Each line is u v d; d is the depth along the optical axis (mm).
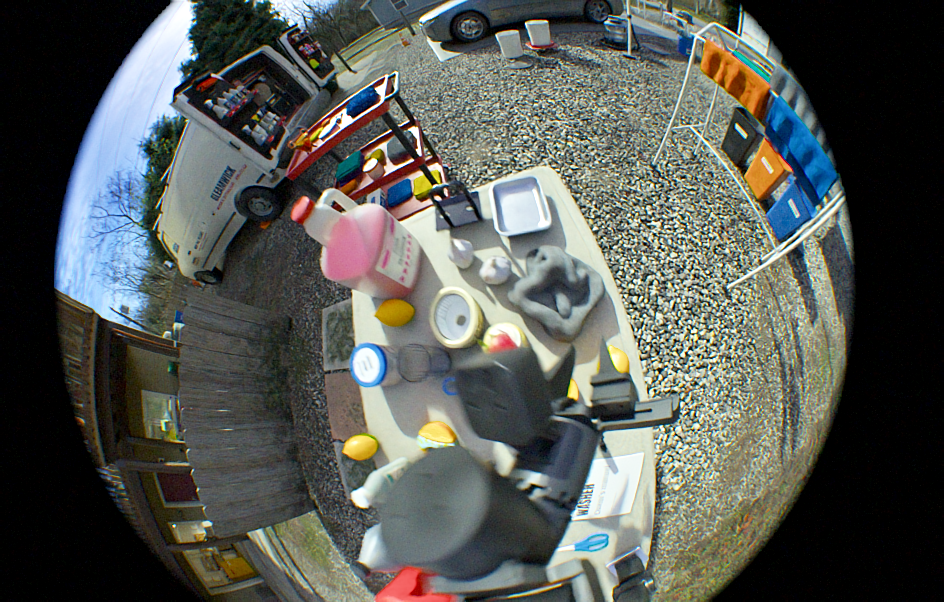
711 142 816
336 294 1688
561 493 89
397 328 505
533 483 96
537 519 68
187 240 2141
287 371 1594
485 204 512
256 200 2289
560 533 69
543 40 1616
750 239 613
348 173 1186
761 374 407
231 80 1201
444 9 1934
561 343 375
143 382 1434
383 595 146
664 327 836
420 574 222
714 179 800
